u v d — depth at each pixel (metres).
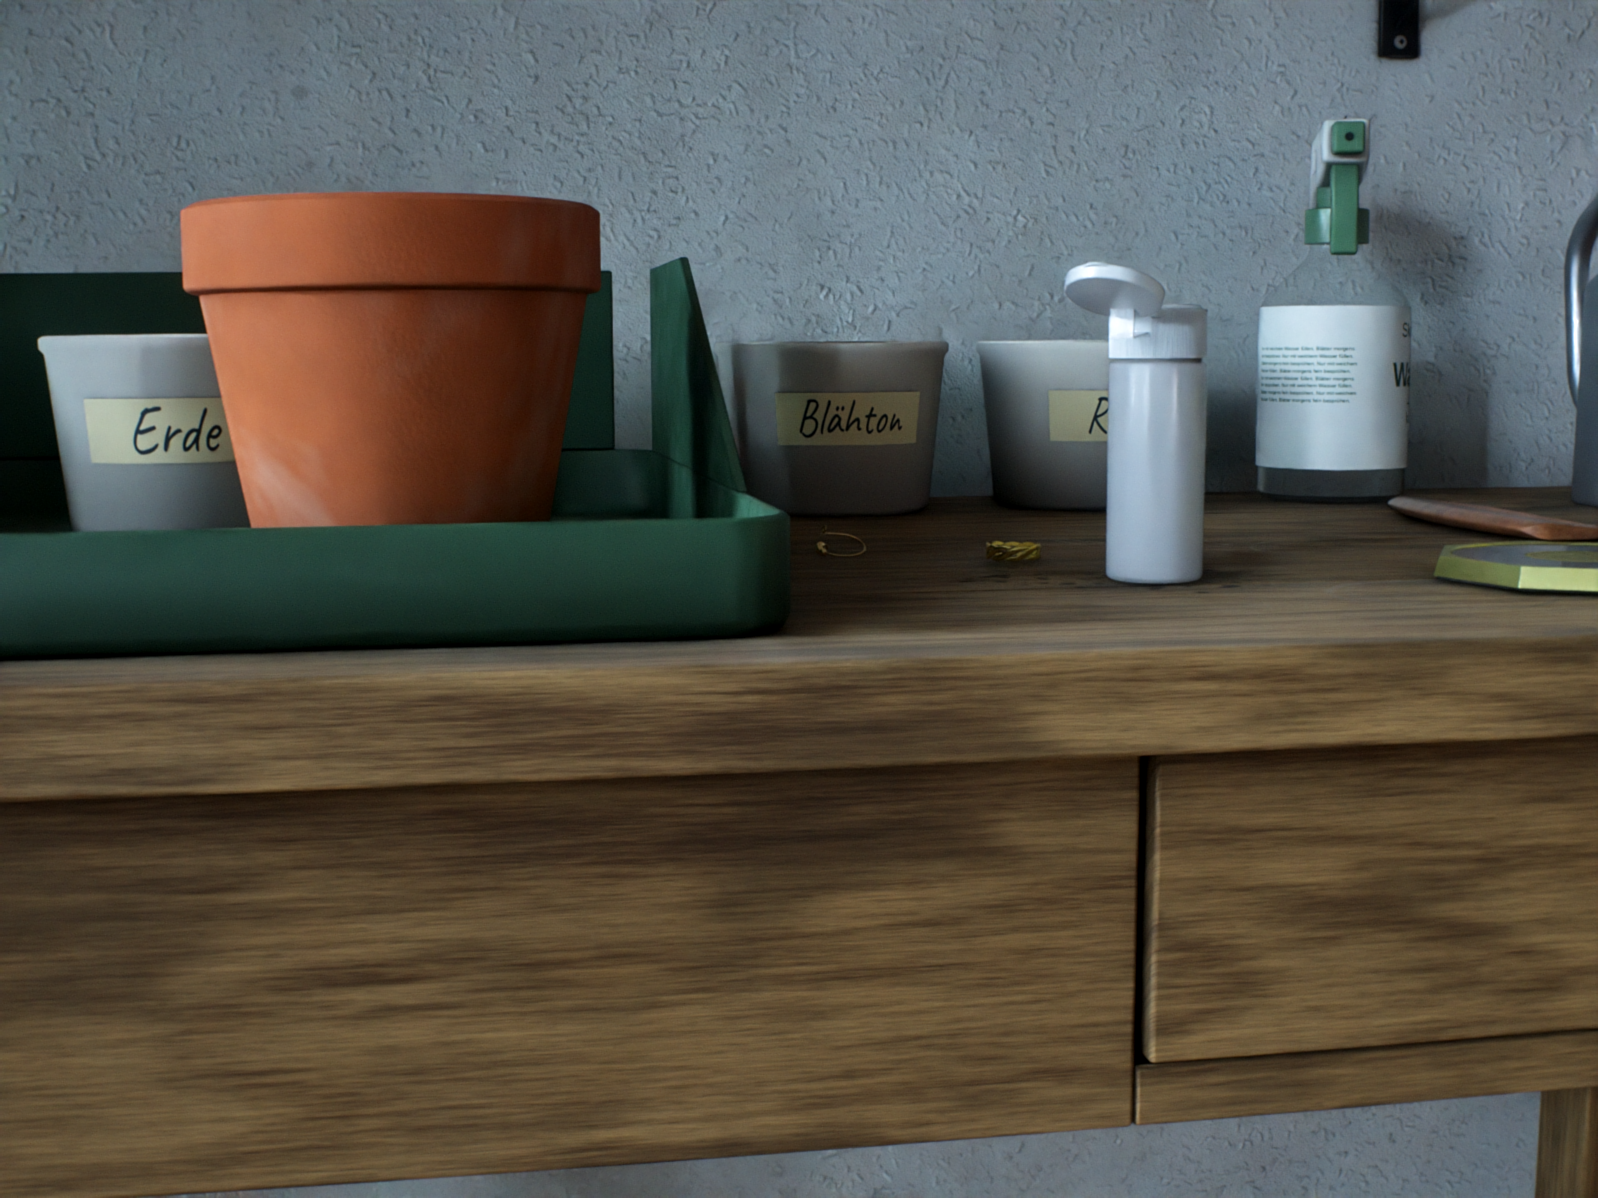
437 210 0.599
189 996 0.545
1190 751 0.545
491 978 0.559
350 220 0.595
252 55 1.036
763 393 0.961
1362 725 0.552
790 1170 1.166
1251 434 1.158
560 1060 0.565
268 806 0.542
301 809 0.544
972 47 1.101
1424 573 0.716
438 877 0.553
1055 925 0.586
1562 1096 1.164
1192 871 0.587
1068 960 0.588
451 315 0.611
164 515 0.773
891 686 0.527
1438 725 0.556
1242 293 1.146
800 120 1.090
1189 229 1.136
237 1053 0.549
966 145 1.107
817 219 1.098
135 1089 0.545
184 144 1.036
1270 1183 1.222
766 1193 1.165
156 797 0.537
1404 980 0.604
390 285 0.599
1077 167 1.120
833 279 1.104
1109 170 1.123
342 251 0.596
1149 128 1.124
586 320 0.931
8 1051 0.538
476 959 0.557
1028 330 1.127
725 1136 0.577
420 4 1.047
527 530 0.545
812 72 1.087
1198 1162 1.211
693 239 1.088
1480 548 0.717
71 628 0.527
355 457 0.618
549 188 1.071
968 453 1.130
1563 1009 0.615
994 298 1.121
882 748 0.529
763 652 0.538
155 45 1.027
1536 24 1.156
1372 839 0.596
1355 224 1.005
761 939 0.571
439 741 0.509
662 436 0.880
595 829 0.559
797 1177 1.167
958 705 0.531
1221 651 0.543
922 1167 1.180
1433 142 1.155
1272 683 0.546
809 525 0.923
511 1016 0.561
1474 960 0.608
